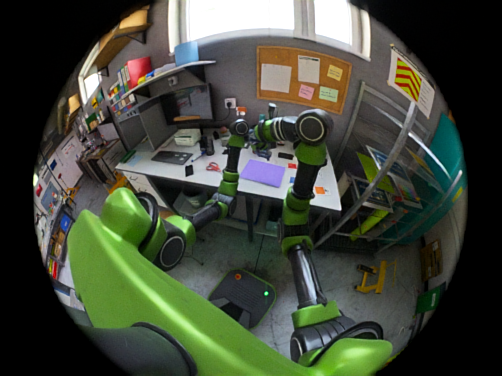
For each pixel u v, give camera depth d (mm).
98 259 75
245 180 762
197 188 1554
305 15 264
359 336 71
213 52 621
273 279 1190
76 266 53
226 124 1168
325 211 732
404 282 772
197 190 1574
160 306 66
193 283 1147
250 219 1027
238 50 599
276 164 844
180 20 328
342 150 999
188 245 335
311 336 128
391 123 612
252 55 624
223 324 88
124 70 449
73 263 53
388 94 449
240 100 955
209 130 1189
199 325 67
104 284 60
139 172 866
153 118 886
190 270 1233
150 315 57
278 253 1359
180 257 293
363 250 1150
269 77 742
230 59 669
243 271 1027
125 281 70
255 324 739
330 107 784
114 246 101
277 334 814
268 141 337
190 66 606
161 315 60
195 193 1585
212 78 819
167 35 405
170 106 898
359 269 1110
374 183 516
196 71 688
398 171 551
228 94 926
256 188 725
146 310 59
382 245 1245
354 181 888
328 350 67
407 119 219
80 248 73
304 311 193
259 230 1341
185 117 977
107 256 81
